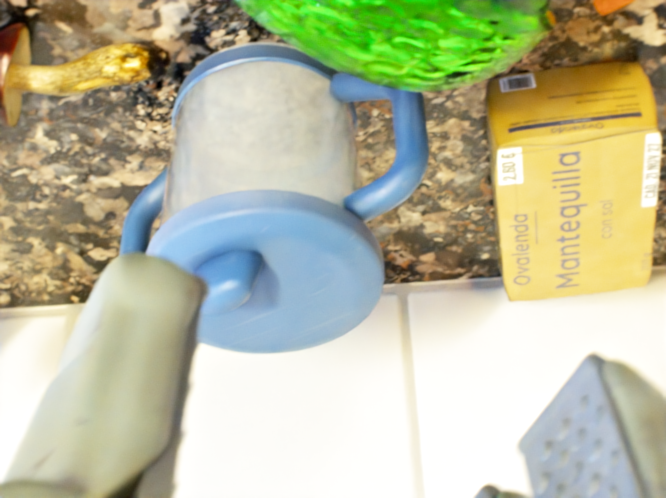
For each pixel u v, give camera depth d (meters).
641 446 0.151
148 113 0.479
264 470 0.517
